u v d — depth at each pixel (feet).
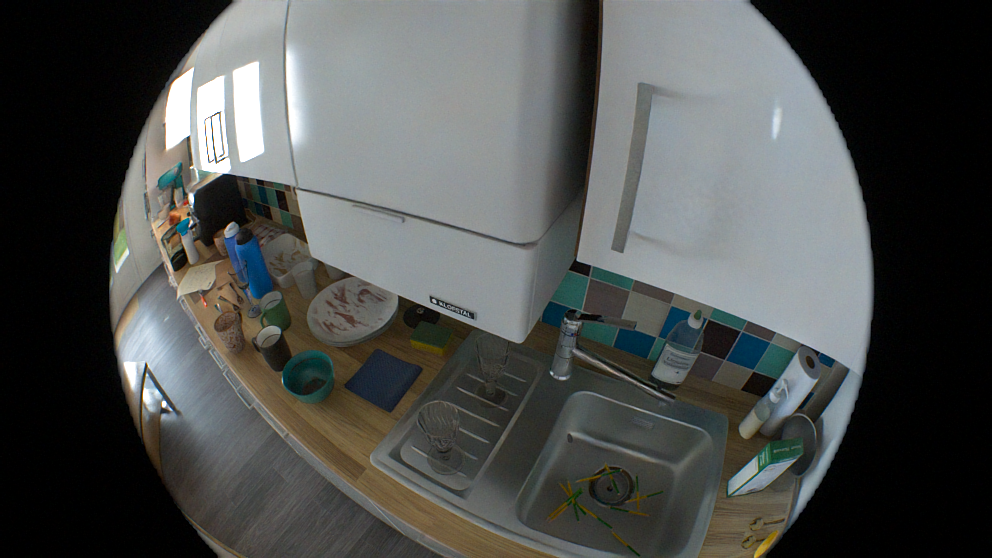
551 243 1.443
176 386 5.009
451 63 0.969
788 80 0.497
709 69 0.681
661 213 1.027
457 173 1.206
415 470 2.000
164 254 4.055
